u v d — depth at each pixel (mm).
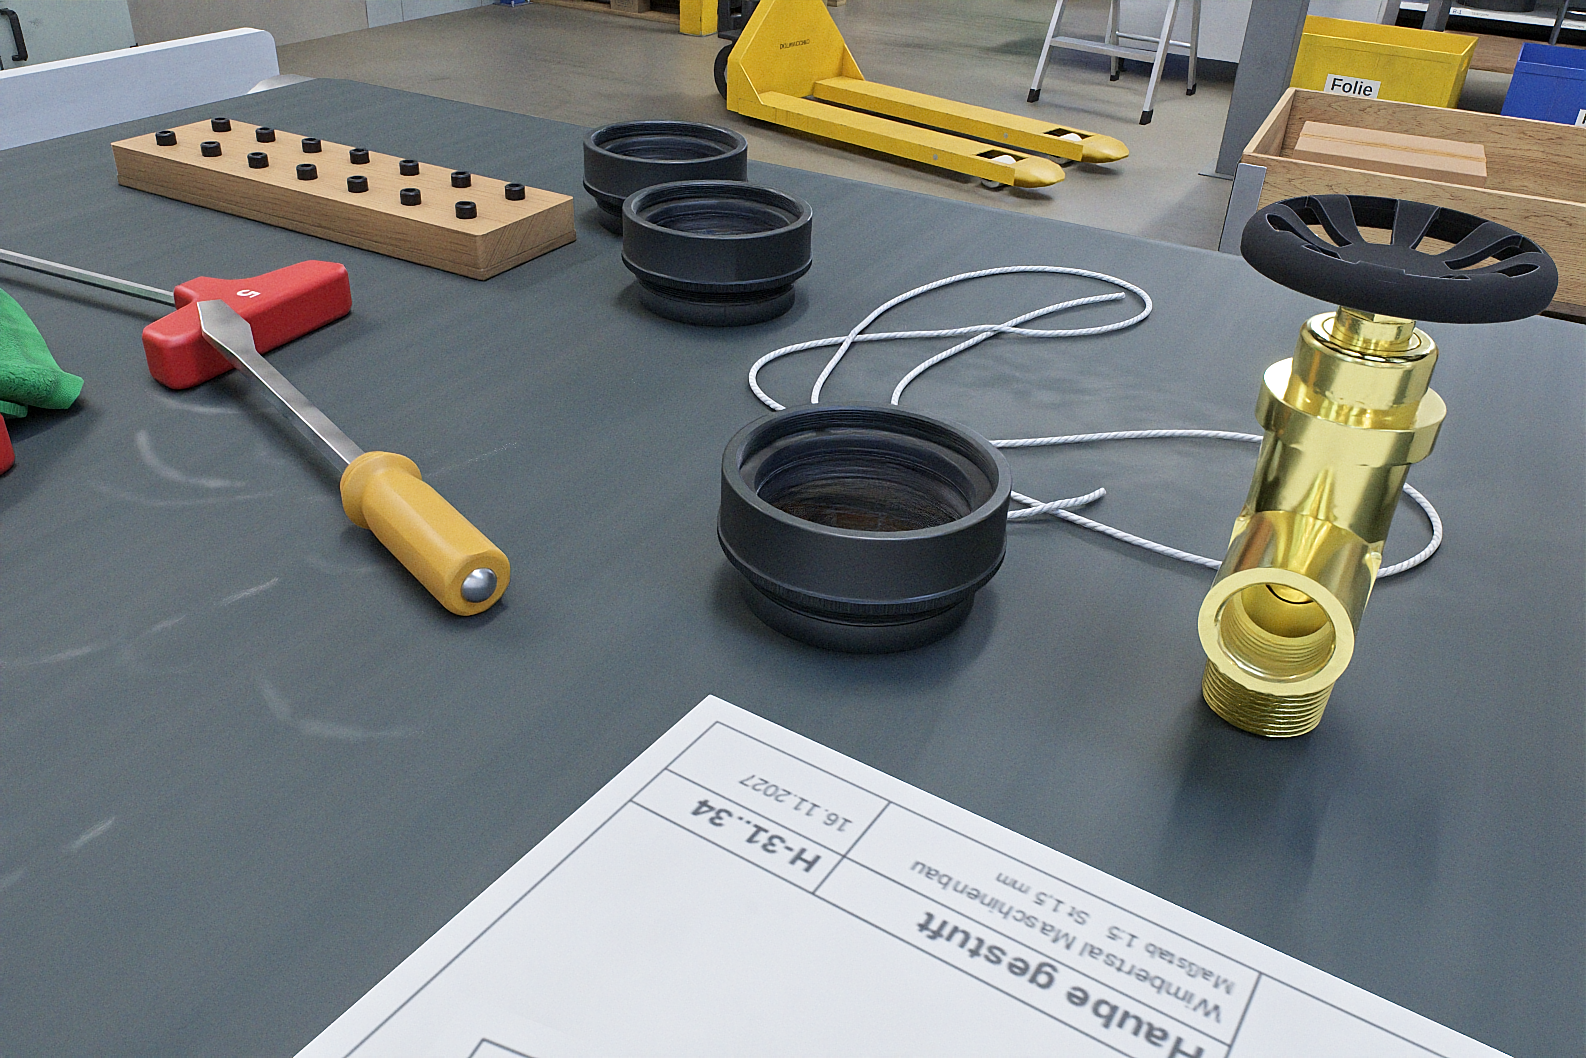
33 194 674
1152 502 448
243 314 501
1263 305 617
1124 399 519
